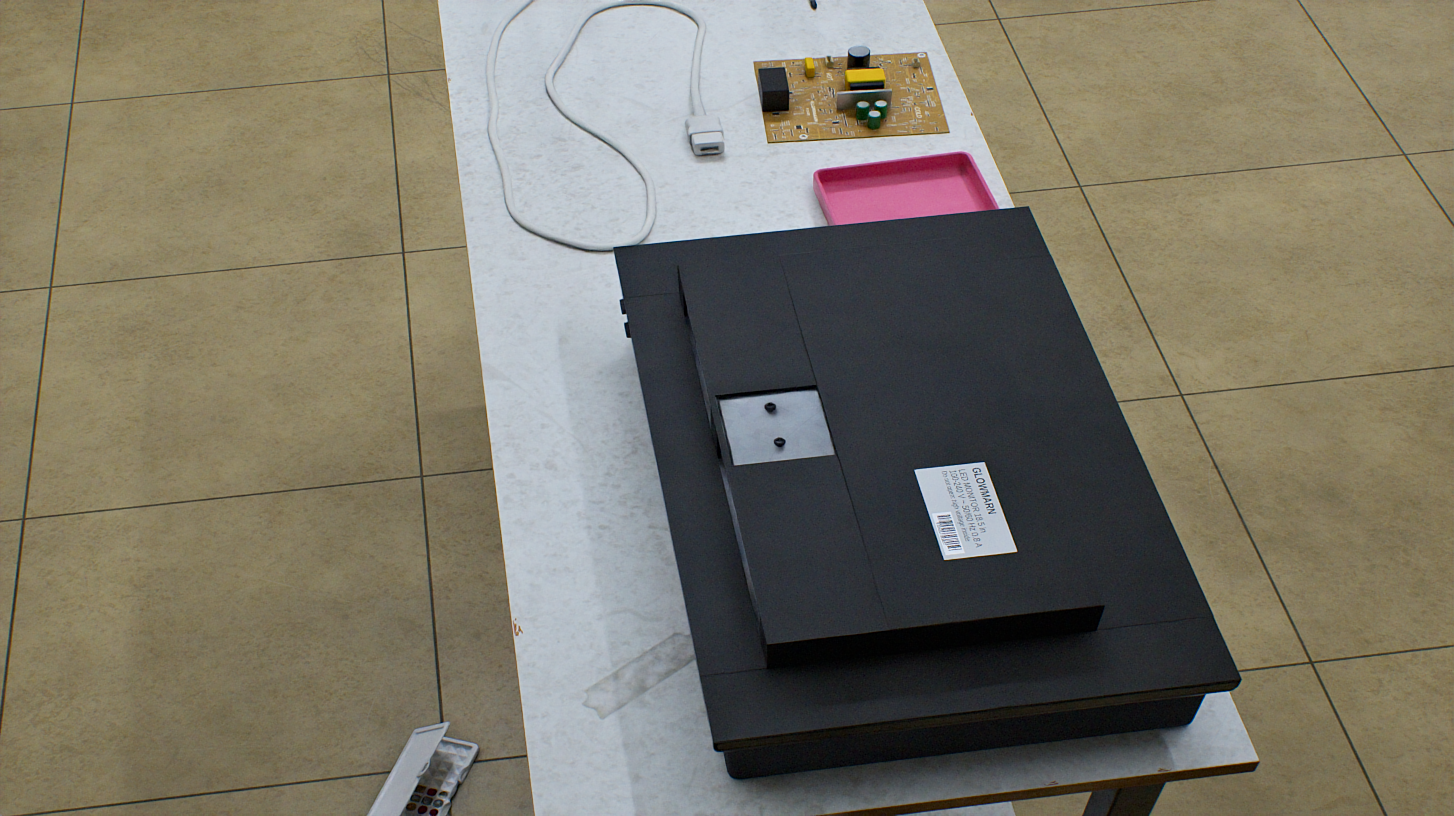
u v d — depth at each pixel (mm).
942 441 1078
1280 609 2026
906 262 1187
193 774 1905
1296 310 2354
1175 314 2353
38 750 1929
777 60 1522
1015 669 1002
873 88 1474
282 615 2046
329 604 2056
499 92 1501
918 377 1115
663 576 1151
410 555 2102
